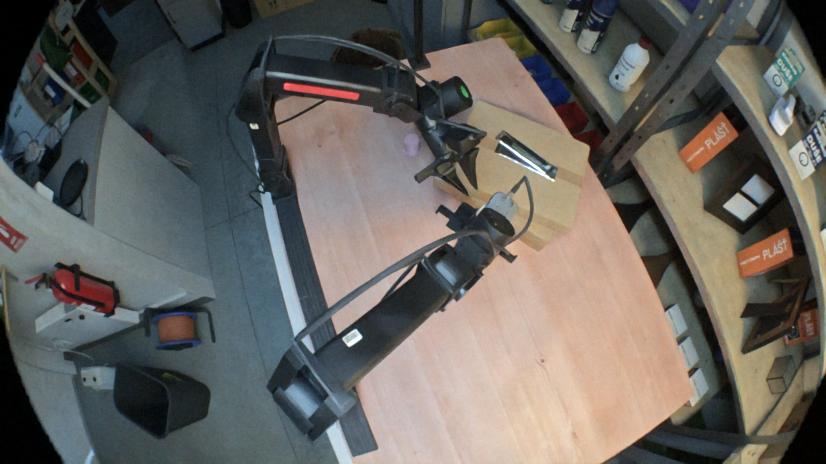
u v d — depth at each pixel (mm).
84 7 1613
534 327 766
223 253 1624
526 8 962
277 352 1461
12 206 400
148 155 1276
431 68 1036
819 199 338
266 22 2250
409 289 421
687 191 735
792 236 475
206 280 1512
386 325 378
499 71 1032
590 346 746
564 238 840
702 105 841
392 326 380
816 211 330
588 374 723
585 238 839
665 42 889
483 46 1074
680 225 704
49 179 848
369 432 672
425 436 686
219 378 1408
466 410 705
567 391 712
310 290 781
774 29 418
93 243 792
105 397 1313
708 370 913
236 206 1714
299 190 893
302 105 993
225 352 1453
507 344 755
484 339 760
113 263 874
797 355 550
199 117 1940
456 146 558
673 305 968
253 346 1468
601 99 829
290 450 1304
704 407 1152
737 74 423
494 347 753
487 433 685
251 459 1277
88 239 770
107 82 2018
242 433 1321
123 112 2017
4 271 449
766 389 538
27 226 488
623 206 1091
